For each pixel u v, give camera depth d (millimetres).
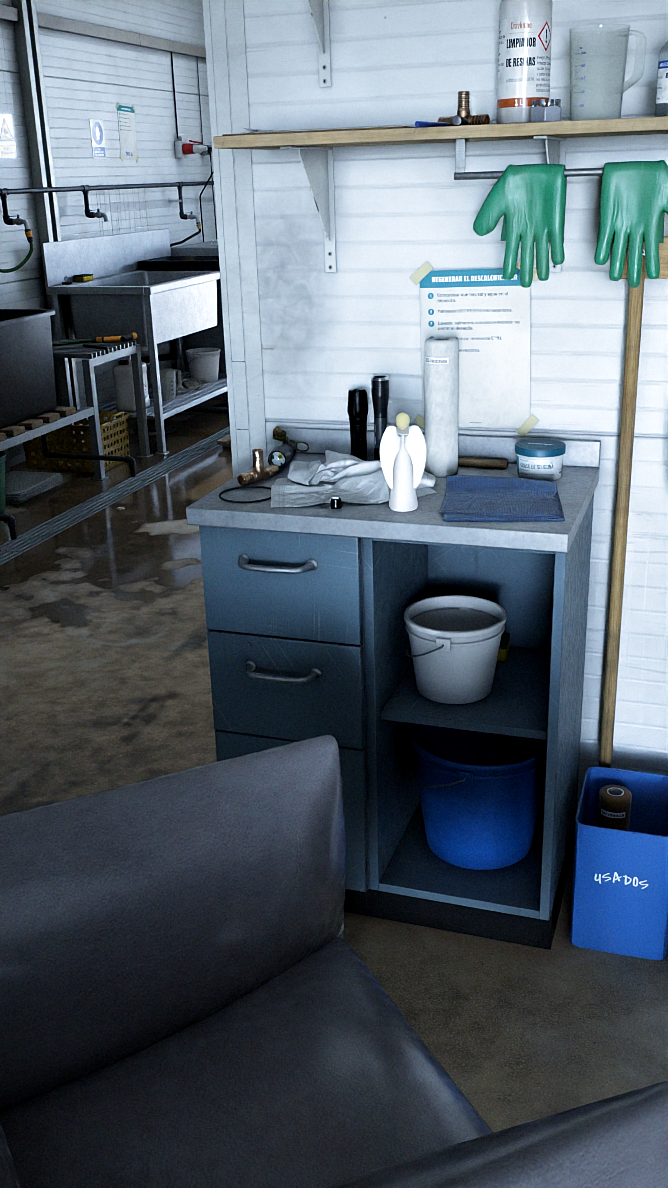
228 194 2164
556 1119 848
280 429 2285
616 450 2098
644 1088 870
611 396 2066
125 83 6617
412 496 1864
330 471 2044
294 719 2044
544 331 2065
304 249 2156
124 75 6599
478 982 2039
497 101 1854
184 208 7468
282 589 1957
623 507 2060
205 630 3664
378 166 2057
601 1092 1789
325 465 2038
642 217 1736
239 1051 1227
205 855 1277
